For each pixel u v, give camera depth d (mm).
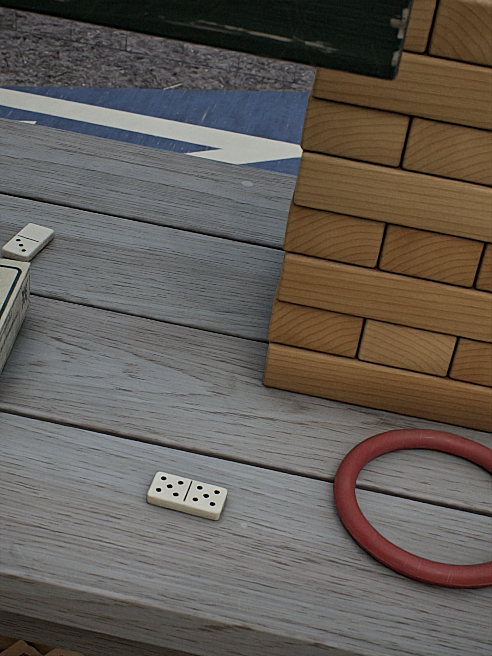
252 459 774
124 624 678
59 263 935
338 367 816
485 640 673
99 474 744
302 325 804
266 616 666
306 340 811
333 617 672
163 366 842
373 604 684
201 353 861
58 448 758
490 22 663
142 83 3040
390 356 806
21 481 729
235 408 814
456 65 679
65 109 2574
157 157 1101
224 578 686
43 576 670
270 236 1010
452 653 662
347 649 657
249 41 454
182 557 695
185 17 452
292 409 821
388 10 437
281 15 445
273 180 1093
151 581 677
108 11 457
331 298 784
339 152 725
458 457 802
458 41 672
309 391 832
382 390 821
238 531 718
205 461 766
